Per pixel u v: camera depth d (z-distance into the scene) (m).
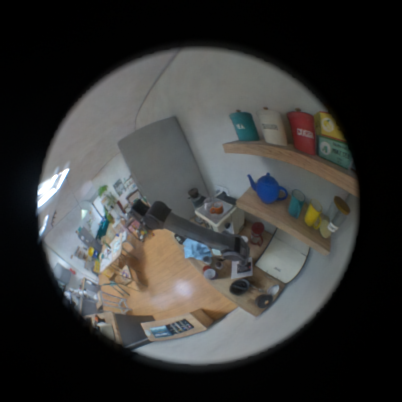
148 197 0.794
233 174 0.662
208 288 1.107
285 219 0.276
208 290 1.075
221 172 0.752
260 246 0.561
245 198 0.462
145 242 2.371
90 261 1.412
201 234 0.281
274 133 0.150
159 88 0.256
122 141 0.445
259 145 0.196
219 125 0.430
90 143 0.502
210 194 1.137
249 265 0.470
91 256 1.674
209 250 0.741
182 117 0.557
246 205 0.426
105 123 0.407
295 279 0.176
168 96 0.360
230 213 0.598
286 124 0.124
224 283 0.499
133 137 0.493
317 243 0.094
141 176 0.691
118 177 3.654
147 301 0.920
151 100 0.479
